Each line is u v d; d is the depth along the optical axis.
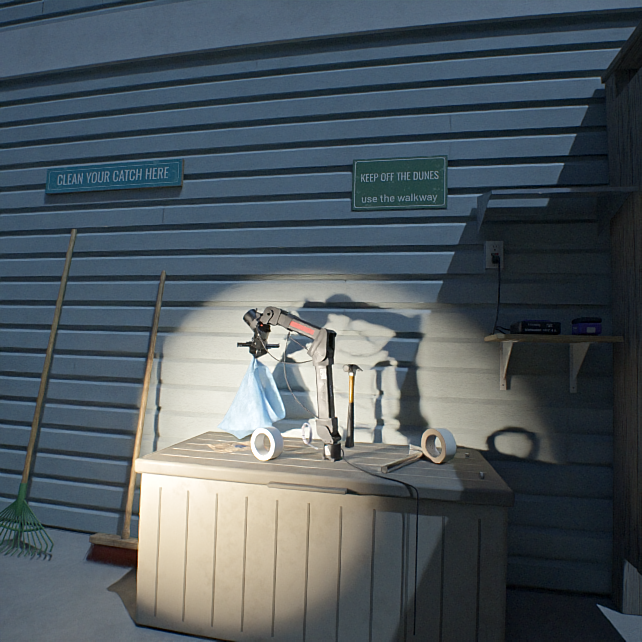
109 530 2.008
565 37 1.778
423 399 1.788
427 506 1.214
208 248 2.017
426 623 1.191
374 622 1.217
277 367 1.911
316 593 1.255
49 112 2.255
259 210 1.982
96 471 2.043
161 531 1.361
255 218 1.982
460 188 1.830
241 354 1.946
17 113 2.297
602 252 1.695
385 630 1.210
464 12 1.843
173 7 2.128
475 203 1.800
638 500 1.424
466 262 1.790
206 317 1.993
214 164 2.043
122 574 1.682
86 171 2.157
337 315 1.877
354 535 1.247
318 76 1.977
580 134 1.745
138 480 1.998
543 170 1.757
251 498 1.313
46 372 1.981
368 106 1.919
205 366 1.976
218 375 1.960
